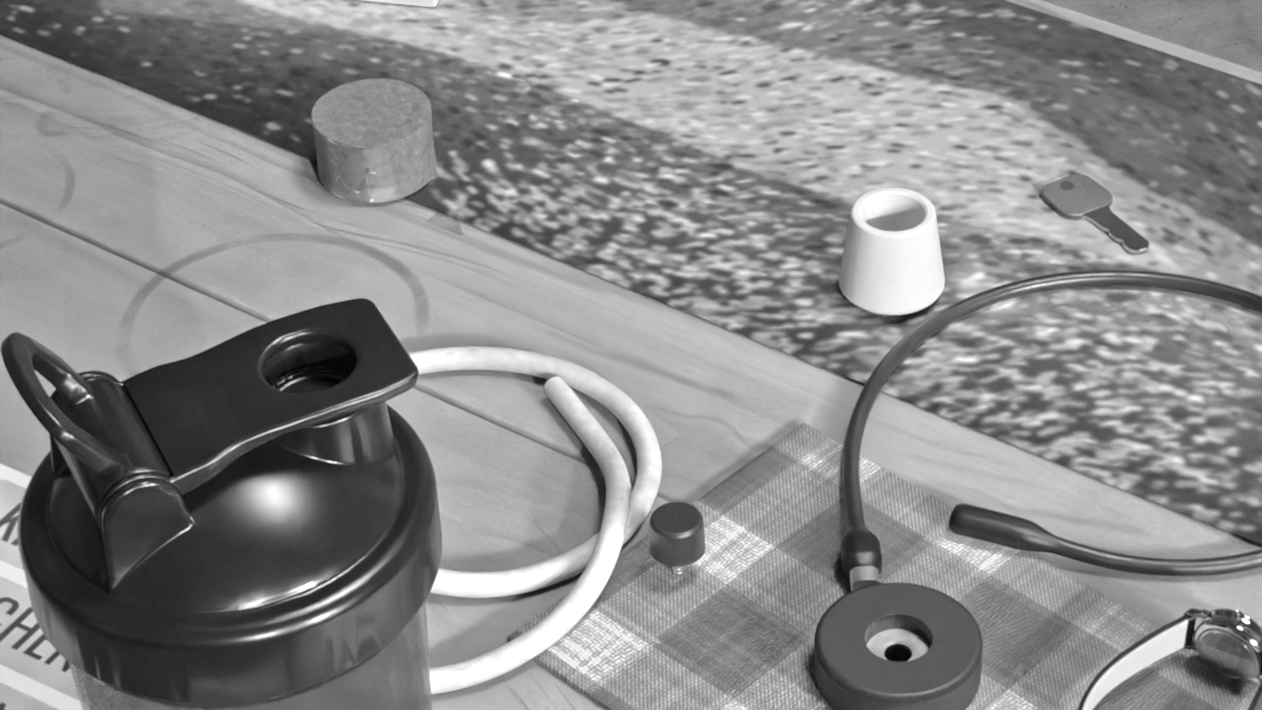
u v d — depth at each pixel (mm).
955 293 1018
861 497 925
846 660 857
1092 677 868
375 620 637
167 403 641
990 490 939
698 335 1007
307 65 1146
